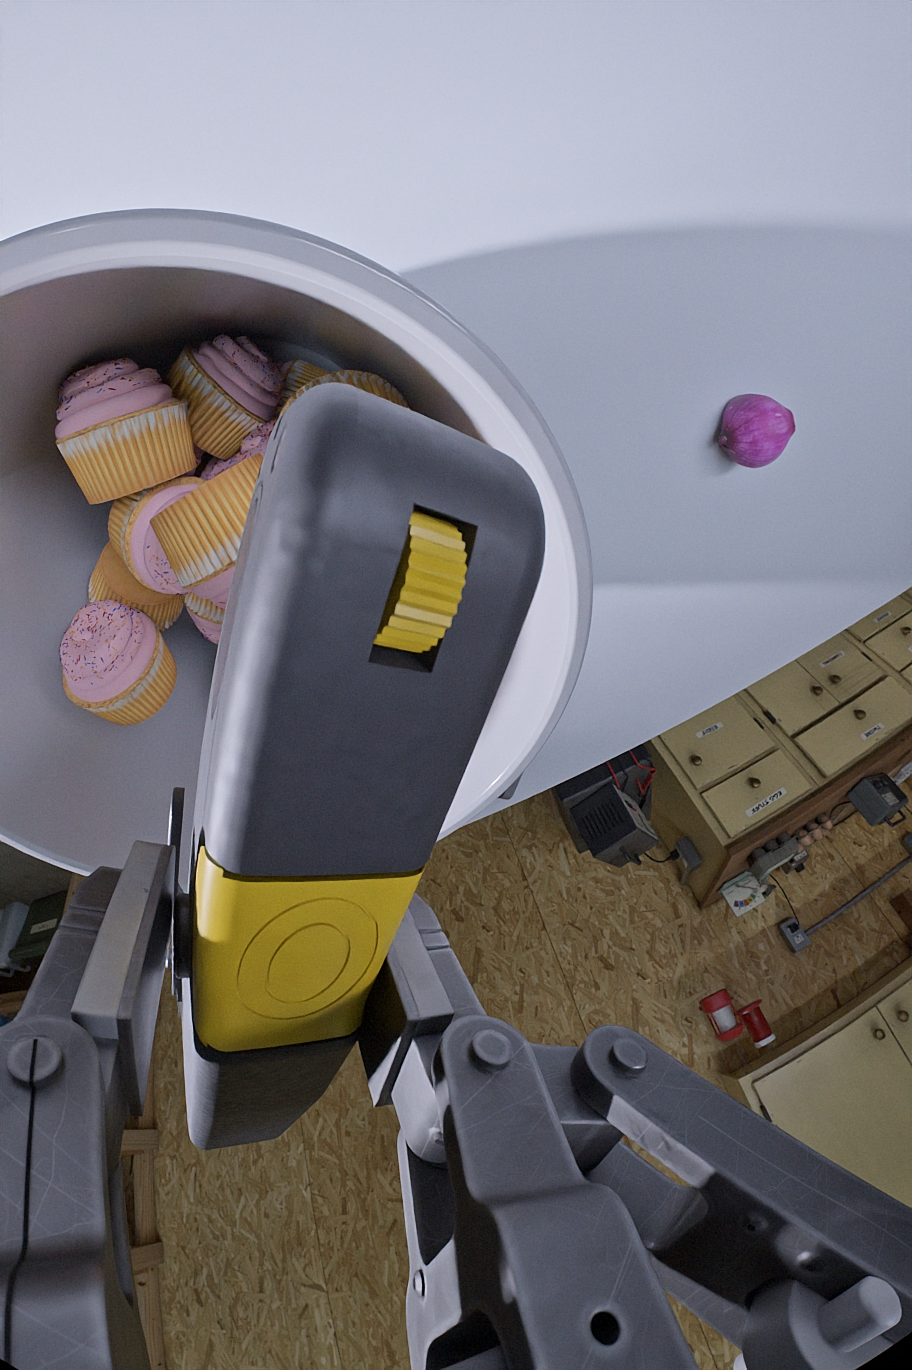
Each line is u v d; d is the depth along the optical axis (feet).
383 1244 3.268
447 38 0.528
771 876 4.454
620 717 2.090
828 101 0.619
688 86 0.619
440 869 6.611
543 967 5.192
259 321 0.558
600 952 5.084
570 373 1.068
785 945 4.277
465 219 0.789
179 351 0.747
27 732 0.602
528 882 6.047
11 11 0.287
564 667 0.567
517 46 0.551
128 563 0.633
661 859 5.609
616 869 5.746
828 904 4.348
